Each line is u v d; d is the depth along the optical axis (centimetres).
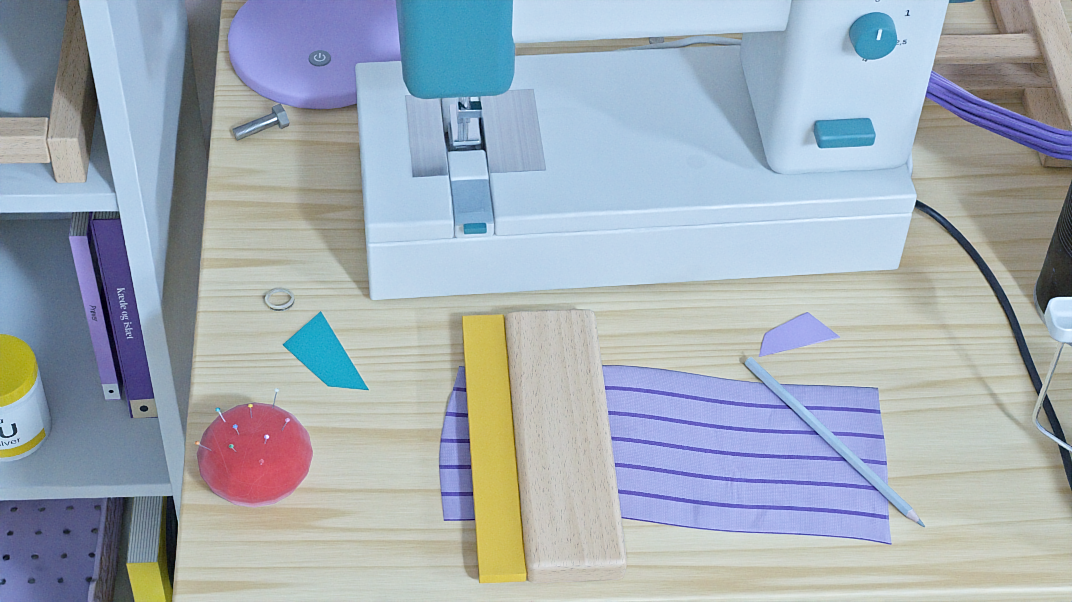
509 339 134.5
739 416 133.3
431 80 127.0
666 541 126.3
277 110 149.6
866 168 136.7
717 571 124.9
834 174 137.3
